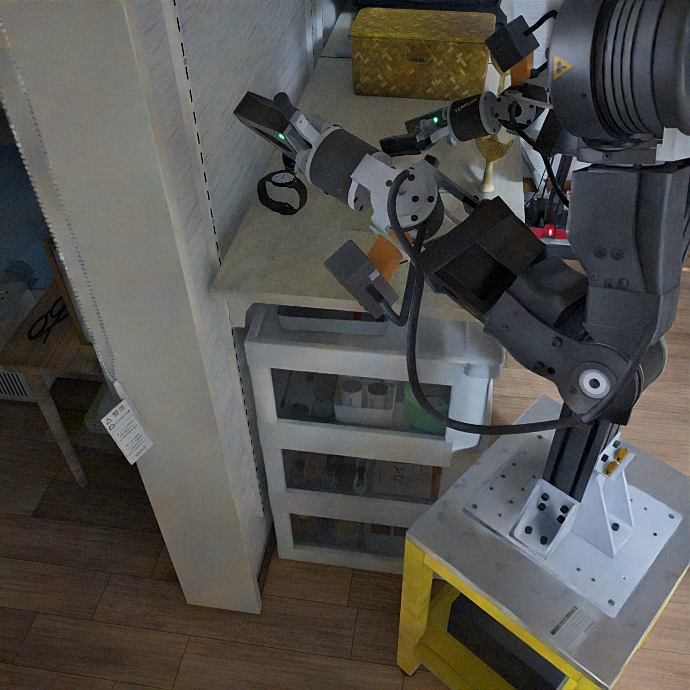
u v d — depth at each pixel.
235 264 0.956
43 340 1.369
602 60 0.436
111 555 1.510
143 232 0.787
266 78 1.142
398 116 1.276
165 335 0.896
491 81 1.381
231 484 1.108
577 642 0.880
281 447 1.228
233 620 1.398
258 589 1.373
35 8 0.632
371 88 1.329
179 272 0.820
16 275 2.036
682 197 0.484
